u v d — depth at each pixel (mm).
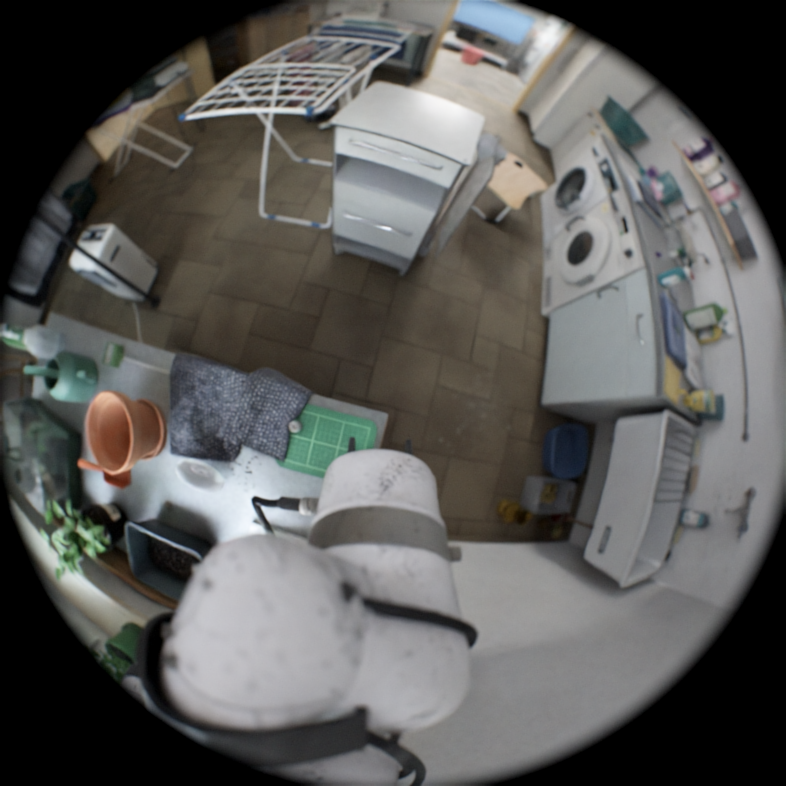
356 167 831
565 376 1315
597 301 1141
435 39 1177
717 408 650
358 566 92
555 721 187
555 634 526
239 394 478
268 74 1396
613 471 931
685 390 702
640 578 664
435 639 72
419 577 94
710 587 406
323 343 1358
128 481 399
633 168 931
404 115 594
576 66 848
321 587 63
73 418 364
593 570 997
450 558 131
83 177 796
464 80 1910
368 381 1389
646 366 805
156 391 440
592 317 1170
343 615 59
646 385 793
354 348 1388
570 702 232
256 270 1308
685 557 638
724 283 651
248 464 475
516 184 1430
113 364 393
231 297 1272
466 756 143
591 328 1170
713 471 661
